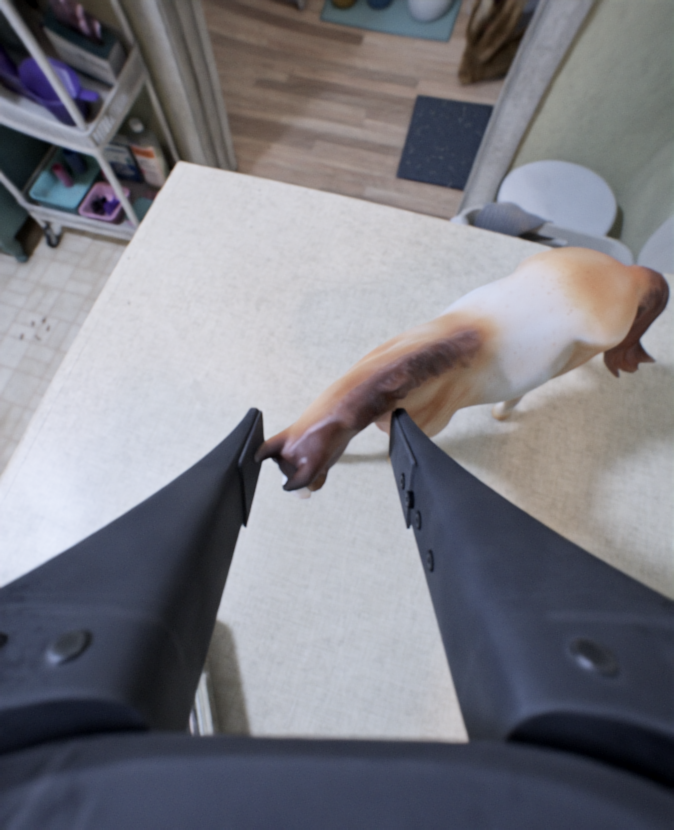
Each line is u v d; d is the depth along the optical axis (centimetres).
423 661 23.5
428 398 15.6
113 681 5.2
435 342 14.7
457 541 7.8
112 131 104.0
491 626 6.1
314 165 158.5
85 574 6.8
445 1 179.2
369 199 152.5
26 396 129.6
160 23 103.8
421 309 30.9
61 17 105.7
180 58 110.1
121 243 148.2
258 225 33.7
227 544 9.6
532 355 16.9
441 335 15.6
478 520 8.2
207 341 30.4
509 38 173.3
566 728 5.0
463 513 8.4
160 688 5.7
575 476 26.8
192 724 20.6
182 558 7.4
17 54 110.5
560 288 16.5
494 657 5.8
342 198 34.5
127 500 26.8
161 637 6.1
